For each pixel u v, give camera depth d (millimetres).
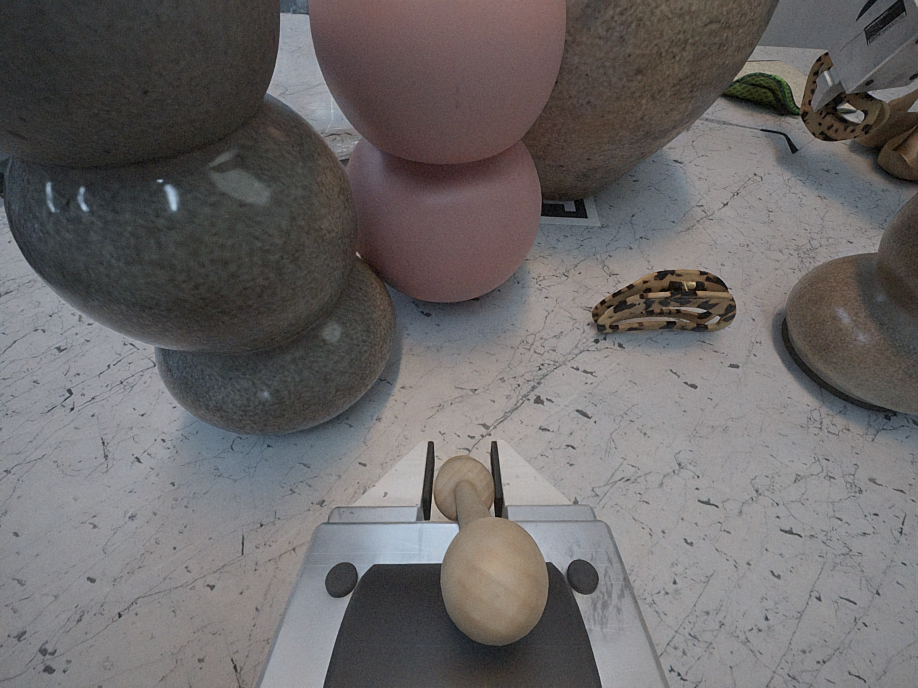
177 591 194
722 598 203
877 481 243
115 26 80
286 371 192
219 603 192
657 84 248
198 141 115
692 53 236
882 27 334
